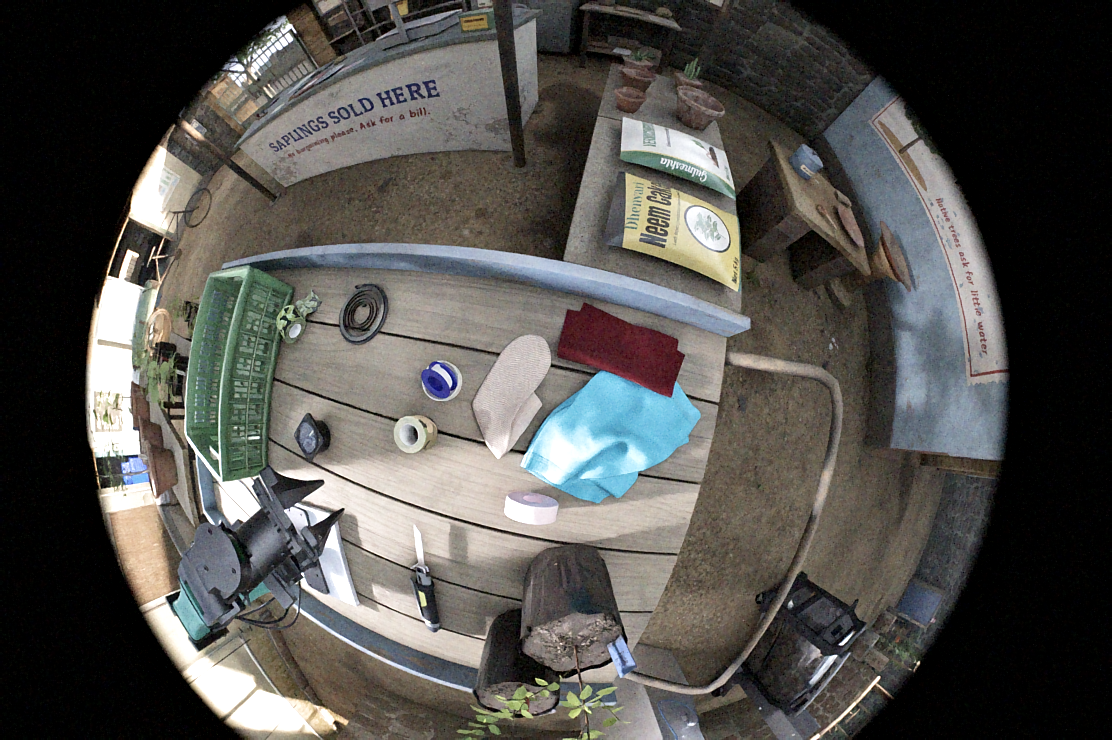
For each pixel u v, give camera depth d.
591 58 1.333
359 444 0.468
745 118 1.314
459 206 1.265
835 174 1.158
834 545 1.198
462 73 0.666
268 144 0.673
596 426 0.439
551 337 0.474
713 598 1.200
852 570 1.182
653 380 0.454
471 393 0.471
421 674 0.377
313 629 1.181
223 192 1.336
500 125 1.058
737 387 1.238
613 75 0.800
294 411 0.470
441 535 0.463
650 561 0.461
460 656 0.452
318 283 0.479
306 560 0.231
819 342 1.246
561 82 1.308
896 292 0.842
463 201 1.266
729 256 0.686
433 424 0.460
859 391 1.237
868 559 1.183
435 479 0.467
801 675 0.470
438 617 0.443
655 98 0.793
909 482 1.199
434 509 0.465
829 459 0.340
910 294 0.675
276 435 0.468
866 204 0.900
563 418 0.442
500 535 0.463
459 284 0.477
